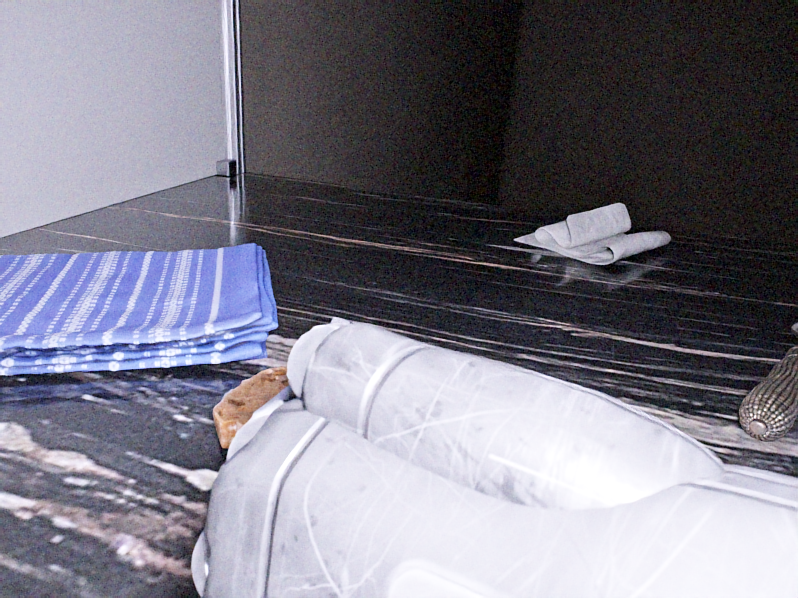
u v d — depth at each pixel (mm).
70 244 495
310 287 439
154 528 218
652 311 433
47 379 305
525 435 80
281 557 90
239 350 323
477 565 75
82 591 192
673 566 65
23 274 403
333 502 87
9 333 325
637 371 349
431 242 556
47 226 536
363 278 461
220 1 711
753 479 74
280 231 561
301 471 92
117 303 372
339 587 84
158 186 672
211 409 289
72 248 487
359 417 93
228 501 99
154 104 644
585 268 513
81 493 232
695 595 62
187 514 225
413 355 94
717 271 526
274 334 366
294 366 104
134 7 594
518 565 73
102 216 574
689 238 619
